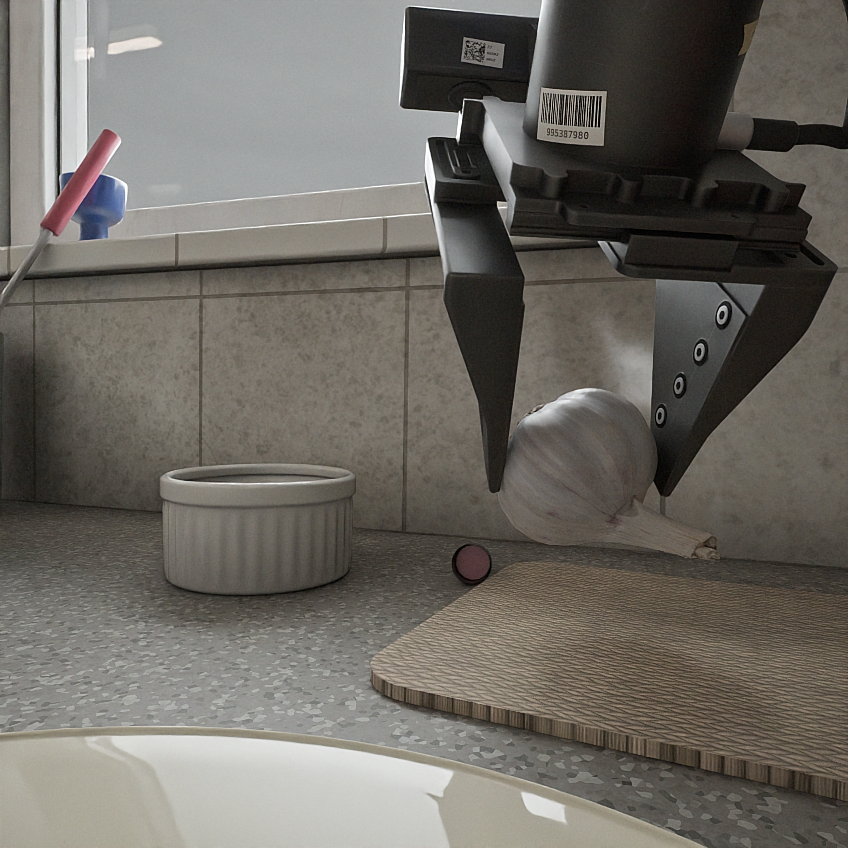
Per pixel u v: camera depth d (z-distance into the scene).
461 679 0.193
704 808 0.140
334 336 0.435
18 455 0.525
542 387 0.392
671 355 0.231
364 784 0.106
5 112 0.771
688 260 0.180
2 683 0.196
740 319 0.193
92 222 0.545
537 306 0.392
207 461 0.468
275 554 0.285
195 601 0.277
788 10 0.347
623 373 0.378
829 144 0.209
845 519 0.344
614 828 0.095
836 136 0.207
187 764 0.111
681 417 0.221
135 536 0.402
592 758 0.159
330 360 0.436
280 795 0.104
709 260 0.180
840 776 0.146
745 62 0.354
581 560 0.357
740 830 0.133
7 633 0.237
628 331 0.376
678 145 0.183
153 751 0.114
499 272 0.180
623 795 0.145
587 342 0.383
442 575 0.323
